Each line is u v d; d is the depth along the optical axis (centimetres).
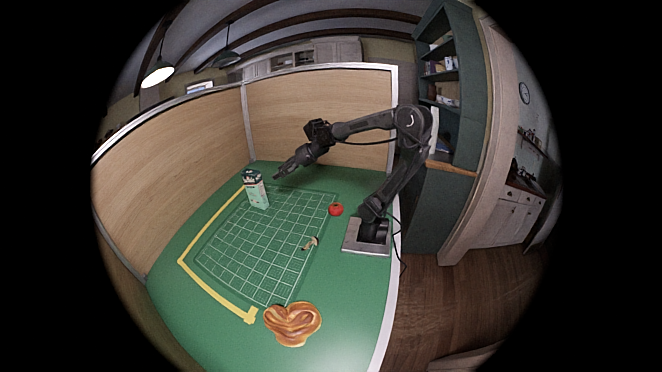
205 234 55.9
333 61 220.5
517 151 66.1
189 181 63.6
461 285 84.2
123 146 16.1
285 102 88.0
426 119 25.1
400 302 91.6
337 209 63.3
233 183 91.0
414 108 23.9
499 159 50.6
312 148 54.8
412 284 103.0
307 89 80.6
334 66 67.1
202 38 76.9
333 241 55.9
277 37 193.6
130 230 21.4
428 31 71.5
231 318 28.3
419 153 27.3
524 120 41.5
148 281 22.4
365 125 36.4
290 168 54.3
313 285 41.8
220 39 115.9
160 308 16.2
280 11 93.7
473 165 74.4
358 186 83.2
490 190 62.5
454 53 60.2
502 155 48.2
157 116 33.2
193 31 51.2
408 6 59.6
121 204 17.2
